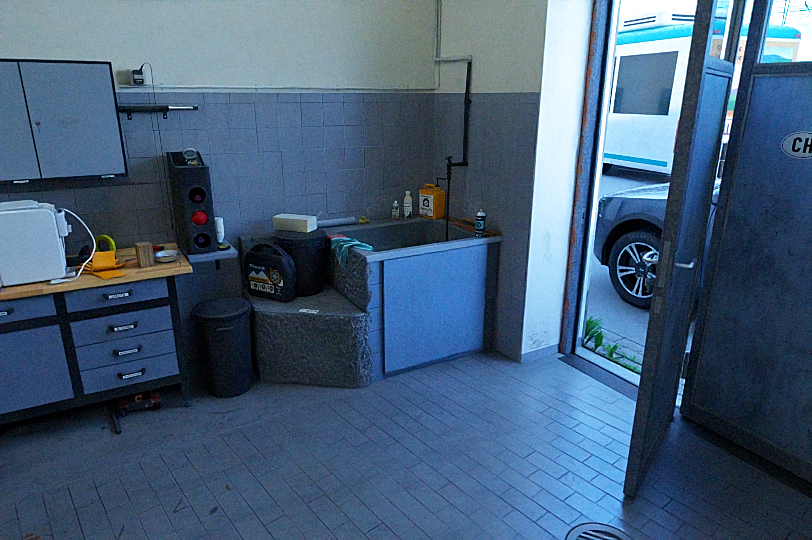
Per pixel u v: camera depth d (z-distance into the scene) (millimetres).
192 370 3558
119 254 3134
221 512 2346
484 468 2624
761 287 2568
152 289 2863
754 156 2507
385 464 2652
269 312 3264
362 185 3947
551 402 3189
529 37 3125
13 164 2743
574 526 2271
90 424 2973
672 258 2067
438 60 3890
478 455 2718
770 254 2511
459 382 3411
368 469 2616
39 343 2669
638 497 2435
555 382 3410
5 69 2628
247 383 3288
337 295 3525
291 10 3392
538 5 3029
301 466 2638
